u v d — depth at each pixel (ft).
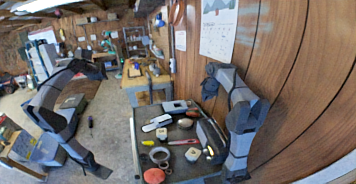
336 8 0.381
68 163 4.058
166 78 5.395
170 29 4.116
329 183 0.500
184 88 4.153
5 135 2.161
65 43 11.566
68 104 6.810
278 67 1.083
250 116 1.116
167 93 5.731
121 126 6.369
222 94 2.166
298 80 0.912
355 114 0.466
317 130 0.770
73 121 5.977
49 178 3.169
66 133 1.182
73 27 10.779
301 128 0.924
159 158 1.878
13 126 3.835
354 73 0.455
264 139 1.392
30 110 0.886
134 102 5.572
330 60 0.608
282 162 1.109
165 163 1.792
